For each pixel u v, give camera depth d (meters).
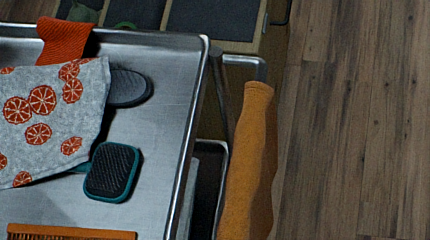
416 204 2.133
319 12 2.363
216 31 1.740
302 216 2.117
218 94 1.359
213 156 1.614
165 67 1.293
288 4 1.879
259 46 1.738
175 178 1.186
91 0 2.176
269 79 1.971
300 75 2.279
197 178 1.556
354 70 2.287
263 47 1.802
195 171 1.508
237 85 1.851
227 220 1.157
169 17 1.754
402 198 2.139
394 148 2.195
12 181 1.208
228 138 1.490
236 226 1.153
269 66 1.943
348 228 2.105
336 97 2.253
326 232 2.100
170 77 1.286
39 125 1.236
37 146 1.213
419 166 2.175
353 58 2.303
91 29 1.281
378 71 2.287
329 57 2.303
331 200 2.135
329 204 2.130
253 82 1.241
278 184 2.150
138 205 1.201
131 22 1.948
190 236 1.549
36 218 1.191
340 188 2.148
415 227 2.108
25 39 1.313
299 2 2.377
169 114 1.260
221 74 1.304
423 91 2.264
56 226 1.179
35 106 1.239
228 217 1.159
